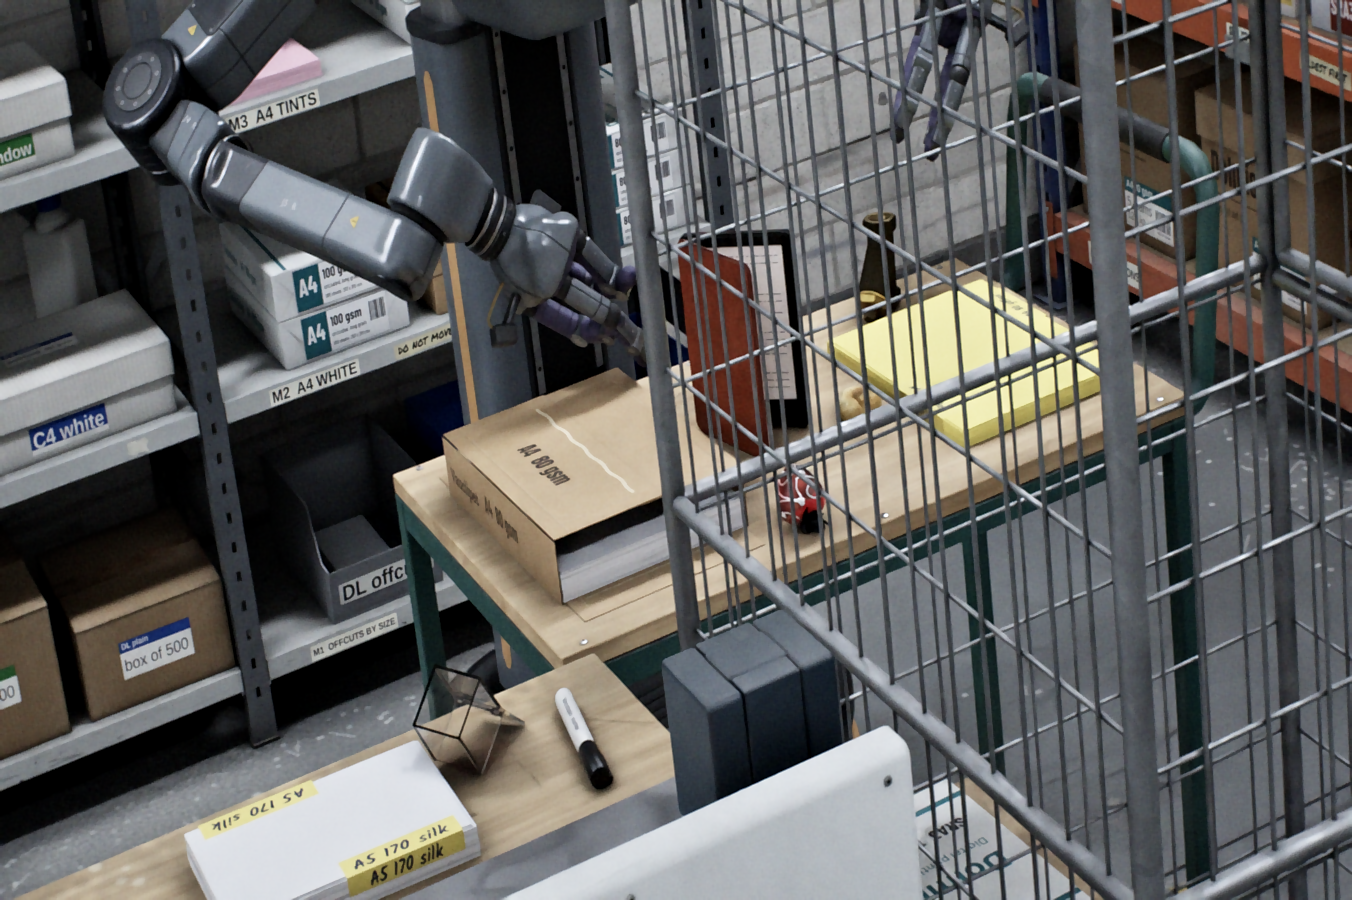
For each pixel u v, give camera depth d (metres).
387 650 4.579
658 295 2.443
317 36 4.382
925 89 5.207
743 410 2.915
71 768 4.415
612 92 4.607
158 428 4.184
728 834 1.751
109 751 4.442
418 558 3.046
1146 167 5.008
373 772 2.293
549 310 2.997
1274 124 2.682
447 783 2.312
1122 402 1.736
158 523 4.504
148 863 2.281
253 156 3.022
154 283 4.623
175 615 4.284
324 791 2.280
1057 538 4.536
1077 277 5.420
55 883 2.277
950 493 2.785
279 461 4.618
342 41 4.337
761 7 5.013
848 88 5.132
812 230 5.170
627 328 2.963
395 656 4.557
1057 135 1.741
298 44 4.278
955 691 2.059
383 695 4.453
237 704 4.505
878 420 2.579
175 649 4.296
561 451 2.863
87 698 4.255
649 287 2.437
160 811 4.258
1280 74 2.666
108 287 4.552
